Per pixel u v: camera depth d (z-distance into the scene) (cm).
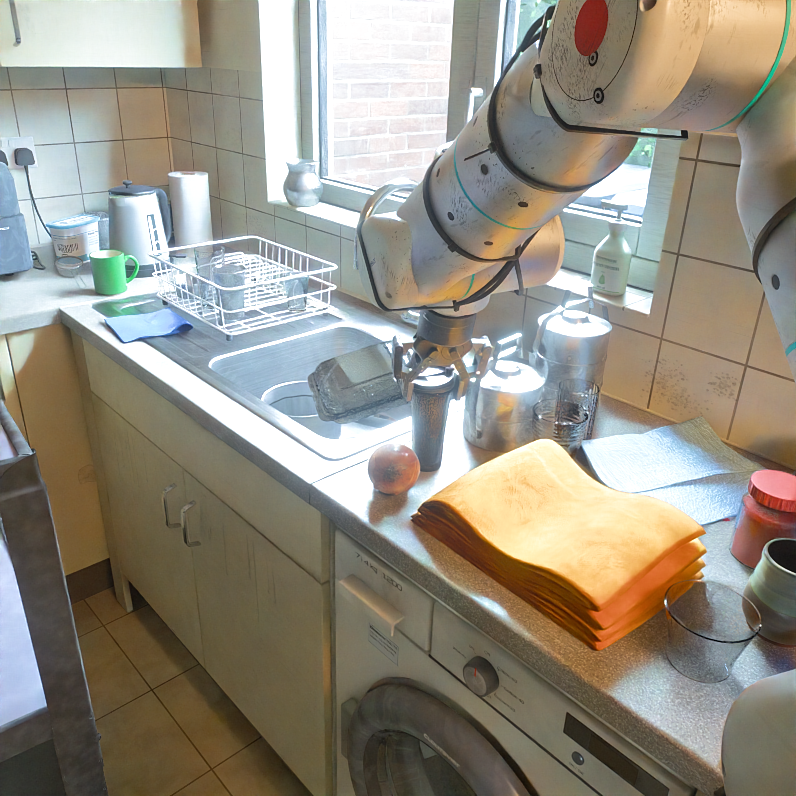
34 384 178.9
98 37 186.0
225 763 168.9
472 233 61.7
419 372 102.4
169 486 154.8
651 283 140.2
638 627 84.0
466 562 93.6
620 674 77.6
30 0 173.4
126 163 233.1
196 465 144.3
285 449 117.9
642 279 141.4
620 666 78.6
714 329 120.9
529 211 56.7
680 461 116.9
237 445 123.3
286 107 201.7
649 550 84.2
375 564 107.2
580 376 125.5
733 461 117.4
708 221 116.8
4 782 141.9
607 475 112.3
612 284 136.1
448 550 95.7
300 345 163.7
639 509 90.6
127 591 209.3
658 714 73.1
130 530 188.0
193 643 175.3
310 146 206.2
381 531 99.0
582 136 47.0
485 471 99.3
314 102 200.8
